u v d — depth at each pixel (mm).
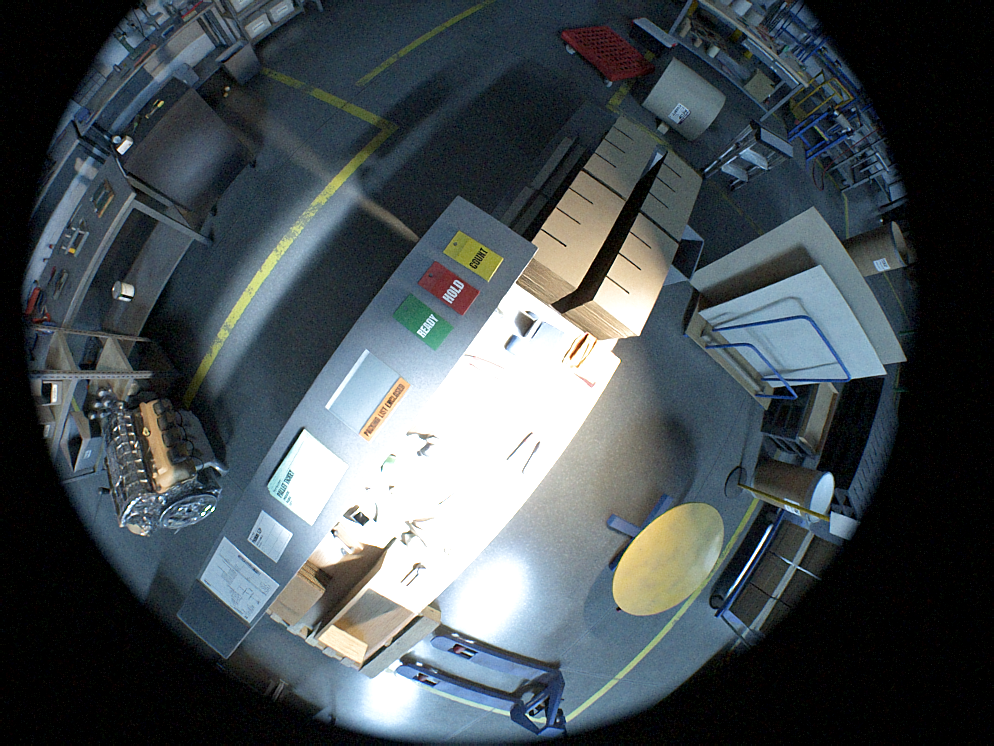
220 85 2300
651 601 1162
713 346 1793
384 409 640
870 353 922
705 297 1957
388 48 2393
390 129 2173
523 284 1172
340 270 1942
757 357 1765
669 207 970
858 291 926
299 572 755
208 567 508
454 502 917
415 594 806
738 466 1763
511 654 1415
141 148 1074
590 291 964
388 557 830
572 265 907
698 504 1300
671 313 1982
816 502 1115
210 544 1470
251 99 2243
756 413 1853
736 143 1740
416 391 655
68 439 963
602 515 1692
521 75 2357
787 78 1858
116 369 1216
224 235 1959
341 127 2170
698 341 1889
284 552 550
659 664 1339
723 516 1675
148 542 1375
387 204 2043
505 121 2227
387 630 775
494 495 935
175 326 1800
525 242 730
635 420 1829
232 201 2016
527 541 1647
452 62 2361
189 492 1172
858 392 1767
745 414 1850
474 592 1550
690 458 1778
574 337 1054
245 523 558
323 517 582
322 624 715
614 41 2300
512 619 1500
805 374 1464
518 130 2214
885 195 2753
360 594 723
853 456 1461
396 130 2173
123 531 1351
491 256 717
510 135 2200
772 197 2298
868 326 961
